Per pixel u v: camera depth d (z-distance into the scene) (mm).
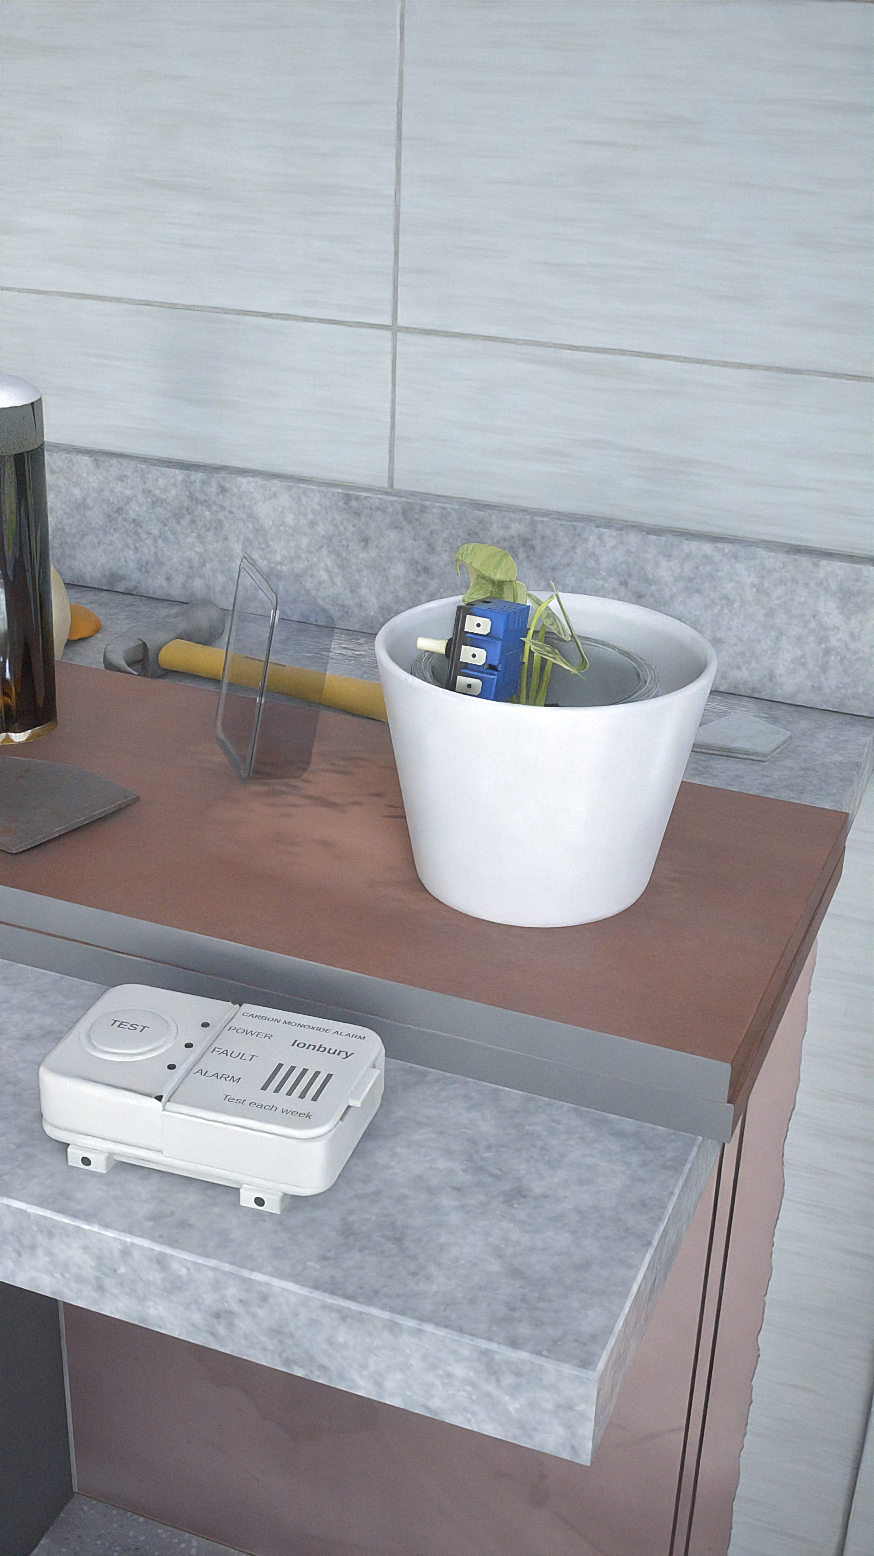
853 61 941
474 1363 576
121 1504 1644
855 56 939
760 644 1072
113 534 1211
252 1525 1587
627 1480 1400
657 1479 1388
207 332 1141
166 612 1196
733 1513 1370
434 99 1030
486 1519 1475
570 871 729
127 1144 639
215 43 1065
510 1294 593
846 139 957
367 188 1066
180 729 926
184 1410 1560
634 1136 676
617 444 1070
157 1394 1565
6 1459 1517
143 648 1071
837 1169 1217
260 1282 597
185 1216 624
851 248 978
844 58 942
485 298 1065
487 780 707
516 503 1108
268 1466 1548
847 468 1025
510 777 703
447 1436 1454
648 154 998
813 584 1046
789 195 979
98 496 1204
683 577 1074
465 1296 591
